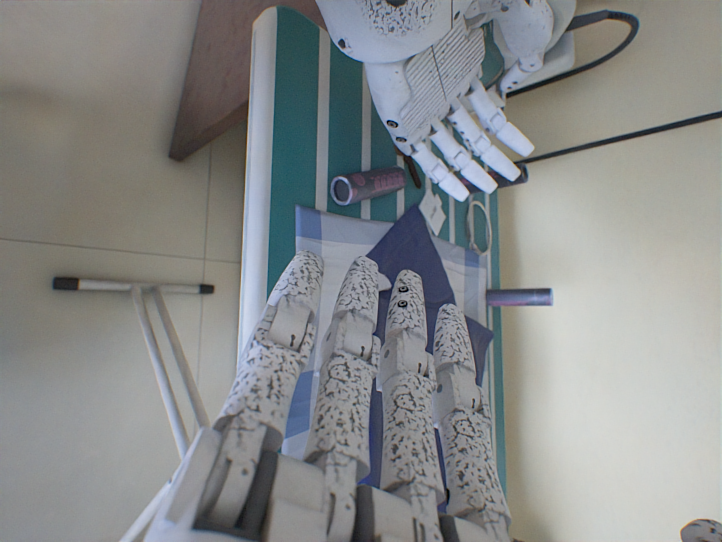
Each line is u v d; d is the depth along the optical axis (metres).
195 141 0.849
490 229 0.444
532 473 0.524
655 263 0.450
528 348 0.542
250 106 0.222
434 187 0.358
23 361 0.725
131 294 0.871
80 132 0.818
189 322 0.967
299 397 0.221
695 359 0.418
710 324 0.412
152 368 0.894
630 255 0.467
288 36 0.234
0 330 0.704
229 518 0.057
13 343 0.716
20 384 0.719
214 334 1.014
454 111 0.276
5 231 0.718
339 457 0.072
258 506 0.056
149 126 0.925
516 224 0.570
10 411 0.707
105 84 0.860
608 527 0.459
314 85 0.248
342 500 0.066
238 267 1.081
